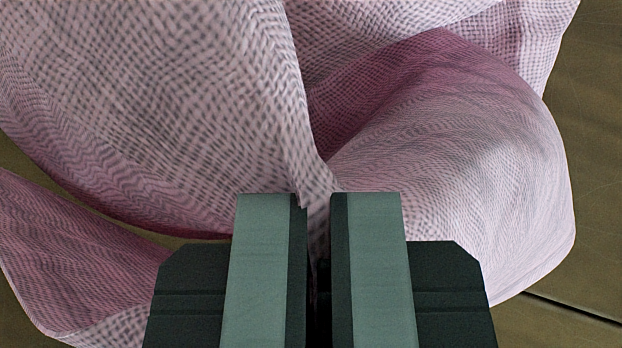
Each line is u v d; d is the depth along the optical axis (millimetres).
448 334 135
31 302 192
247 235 145
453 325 137
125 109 163
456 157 217
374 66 330
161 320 138
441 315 139
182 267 148
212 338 135
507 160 237
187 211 203
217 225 197
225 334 127
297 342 126
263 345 125
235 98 154
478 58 314
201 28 155
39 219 235
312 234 151
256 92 153
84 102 166
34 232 226
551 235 310
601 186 363
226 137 156
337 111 321
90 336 171
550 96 357
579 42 355
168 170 167
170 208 210
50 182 354
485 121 251
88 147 229
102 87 164
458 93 274
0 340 361
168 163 166
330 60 267
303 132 155
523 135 258
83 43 163
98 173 232
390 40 267
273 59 157
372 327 128
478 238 210
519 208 238
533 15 341
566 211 319
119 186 226
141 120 163
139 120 163
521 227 241
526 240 253
